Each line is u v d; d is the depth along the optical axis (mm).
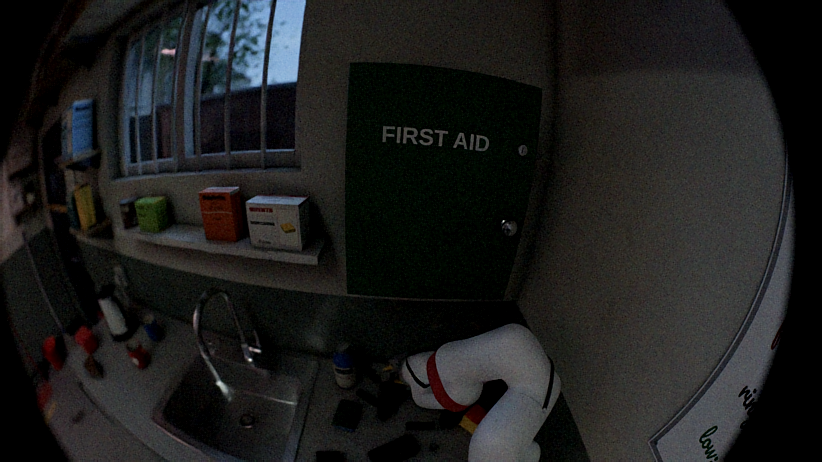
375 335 804
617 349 296
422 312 765
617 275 335
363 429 598
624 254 323
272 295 754
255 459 528
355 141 441
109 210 647
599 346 346
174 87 527
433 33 485
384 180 467
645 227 275
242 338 732
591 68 366
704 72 97
